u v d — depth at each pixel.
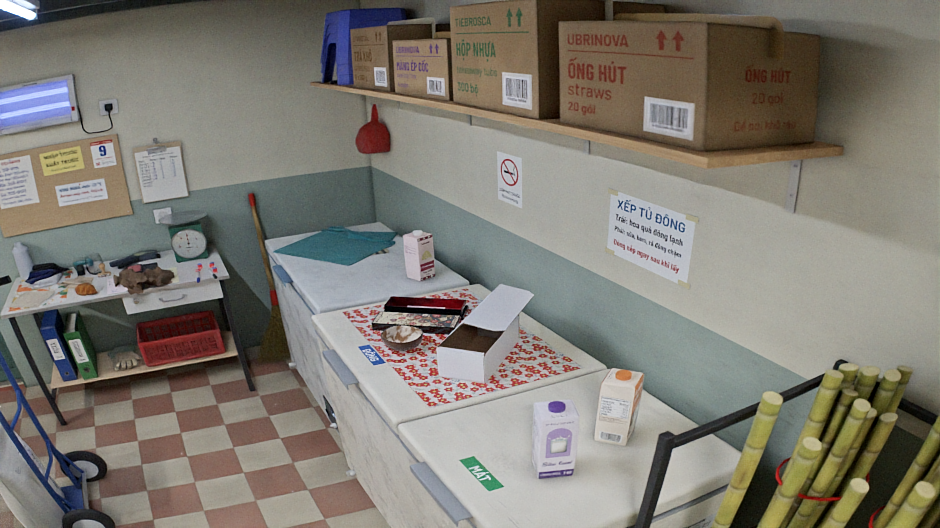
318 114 3.069
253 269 3.270
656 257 1.580
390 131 2.943
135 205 2.856
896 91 0.891
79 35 2.379
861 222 1.038
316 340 2.365
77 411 2.749
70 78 2.382
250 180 3.066
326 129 3.121
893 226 0.978
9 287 2.702
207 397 2.939
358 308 2.115
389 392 1.620
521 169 2.030
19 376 2.995
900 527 0.665
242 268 3.241
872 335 1.065
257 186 3.094
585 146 1.705
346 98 3.093
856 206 1.039
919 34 0.808
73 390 2.936
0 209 2.531
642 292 1.666
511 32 1.250
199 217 2.866
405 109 2.722
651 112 0.999
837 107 1.010
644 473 1.274
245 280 3.275
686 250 1.478
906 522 0.658
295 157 3.116
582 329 1.967
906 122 0.895
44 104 2.378
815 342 1.195
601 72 1.072
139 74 2.597
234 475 2.370
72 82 2.395
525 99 1.279
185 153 2.863
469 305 2.119
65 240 2.758
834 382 0.936
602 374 1.681
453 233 2.618
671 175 1.456
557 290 2.037
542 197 1.971
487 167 2.224
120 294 2.501
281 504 2.212
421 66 1.703
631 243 1.653
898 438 1.033
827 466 0.963
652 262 1.599
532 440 1.301
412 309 2.027
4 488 1.709
